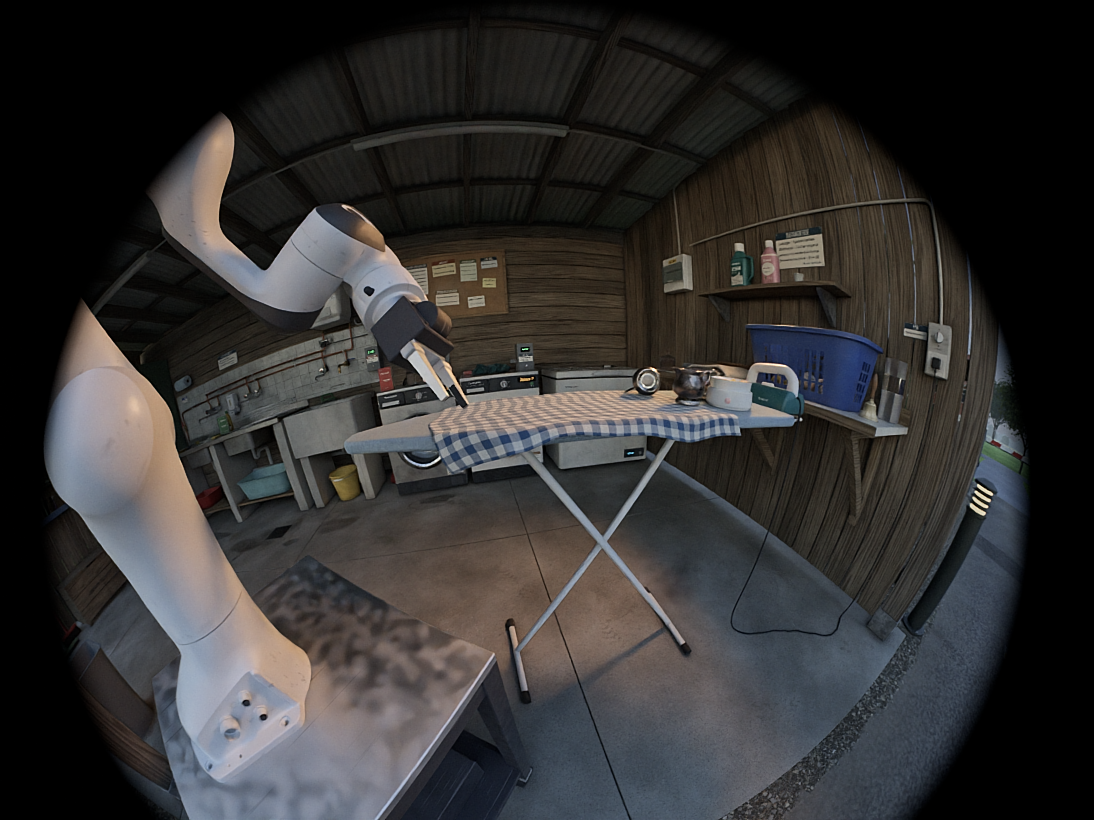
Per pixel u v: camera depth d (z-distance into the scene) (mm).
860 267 545
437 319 288
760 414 583
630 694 860
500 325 2490
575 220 2263
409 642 339
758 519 1564
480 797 453
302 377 2228
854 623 833
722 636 1000
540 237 2190
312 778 164
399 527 1933
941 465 443
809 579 1152
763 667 827
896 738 332
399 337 277
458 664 312
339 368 2116
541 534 1775
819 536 1118
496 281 2284
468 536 1799
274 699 207
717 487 1924
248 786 127
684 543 1579
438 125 768
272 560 1594
